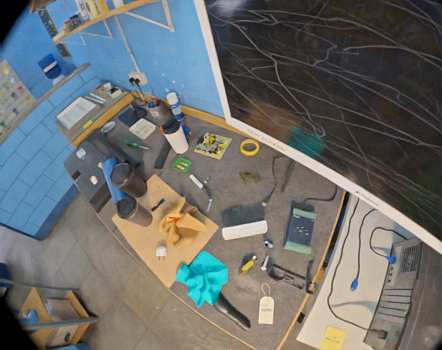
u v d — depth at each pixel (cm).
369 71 9.6
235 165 78.8
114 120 108.5
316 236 58.8
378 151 14.0
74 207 158.9
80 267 121.7
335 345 35.8
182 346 90.4
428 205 12.8
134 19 62.6
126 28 69.8
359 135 14.4
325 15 8.6
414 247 39.0
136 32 69.6
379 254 48.2
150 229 63.9
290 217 63.8
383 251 50.3
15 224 100.7
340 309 42.3
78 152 84.5
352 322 39.1
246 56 16.1
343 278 47.8
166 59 76.8
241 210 66.9
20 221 106.2
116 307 104.5
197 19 51.7
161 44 69.8
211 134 90.6
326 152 19.5
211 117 92.6
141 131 97.4
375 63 8.9
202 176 76.7
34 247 128.7
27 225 114.5
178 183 75.5
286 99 17.5
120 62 99.2
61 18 85.2
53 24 97.1
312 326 40.7
